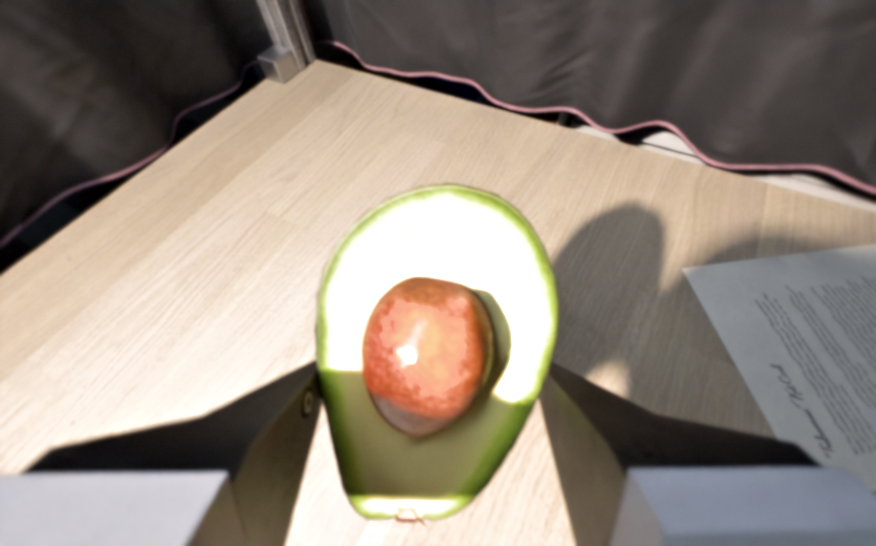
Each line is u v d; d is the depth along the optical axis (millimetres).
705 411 226
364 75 443
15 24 271
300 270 297
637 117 356
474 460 115
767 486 62
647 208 312
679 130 356
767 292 262
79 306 289
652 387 235
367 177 350
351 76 444
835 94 271
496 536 198
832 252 280
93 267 309
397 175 349
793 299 258
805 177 411
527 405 110
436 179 344
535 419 228
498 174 343
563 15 314
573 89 368
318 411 113
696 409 227
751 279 270
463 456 114
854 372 230
